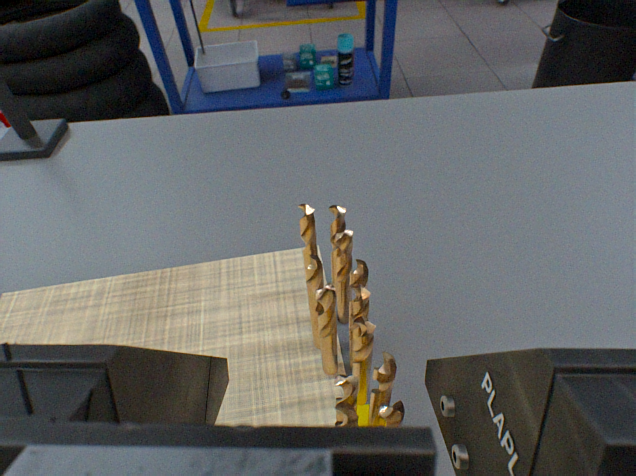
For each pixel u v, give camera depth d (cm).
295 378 26.0
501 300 29.1
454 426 12.5
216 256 33.4
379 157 40.9
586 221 33.6
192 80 187.6
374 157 41.0
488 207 35.3
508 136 42.0
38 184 41.3
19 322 30.1
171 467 5.1
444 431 13.5
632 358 7.1
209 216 36.7
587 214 34.1
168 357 10.1
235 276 31.8
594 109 44.3
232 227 35.6
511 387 8.6
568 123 42.9
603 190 35.9
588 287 29.4
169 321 29.4
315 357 26.9
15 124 43.5
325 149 42.4
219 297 30.5
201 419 12.8
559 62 149.6
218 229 35.5
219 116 47.9
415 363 26.3
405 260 32.0
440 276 30.8
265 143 43.7
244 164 41.5
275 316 29.1
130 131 46.9
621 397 6.6
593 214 34.1
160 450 5.3
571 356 7.2
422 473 5.4
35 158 44.4
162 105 181.9
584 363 7.0
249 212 36.7
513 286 29.8
